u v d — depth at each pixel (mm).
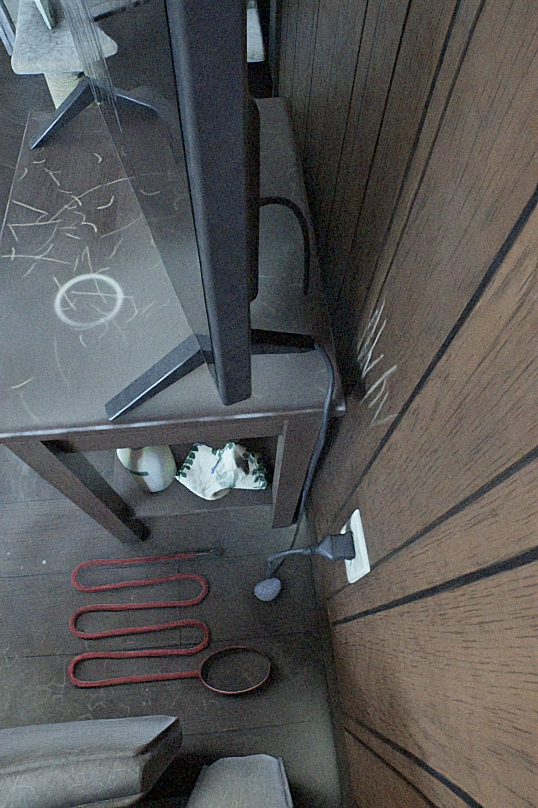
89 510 775
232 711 885
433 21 293
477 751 311
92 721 737
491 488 284
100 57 392
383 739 551
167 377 450
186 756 850
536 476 232
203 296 304
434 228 323
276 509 891
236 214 242
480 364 277
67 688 892
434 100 303
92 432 482
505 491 261
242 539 1021
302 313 542
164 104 218
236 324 319
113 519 837
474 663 309
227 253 262
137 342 520
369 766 632
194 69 175
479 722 305
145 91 251
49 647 922
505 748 275
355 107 475
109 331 525
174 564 996
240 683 906
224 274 275
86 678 901
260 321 536
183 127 202
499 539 271
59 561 993
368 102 434
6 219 594
